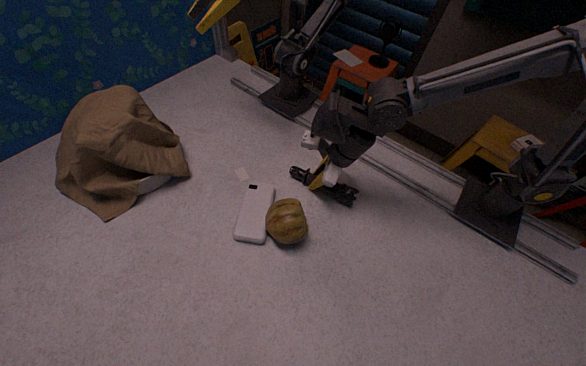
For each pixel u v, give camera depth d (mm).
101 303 456
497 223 585
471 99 1404
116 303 458
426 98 368
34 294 455
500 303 515
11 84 545
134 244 520
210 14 443
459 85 347
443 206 627
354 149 465
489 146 1165
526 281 546
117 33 650
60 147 551
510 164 538
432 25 1299
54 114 636
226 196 601
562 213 1492
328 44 1738
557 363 463
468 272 546
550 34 315
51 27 547
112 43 653
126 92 535
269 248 539
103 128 483
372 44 1557
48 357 407
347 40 1648
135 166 524
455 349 462
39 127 626
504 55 310
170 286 481
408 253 559
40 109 608
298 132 742
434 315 492
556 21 1011
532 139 1163
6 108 559
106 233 528
